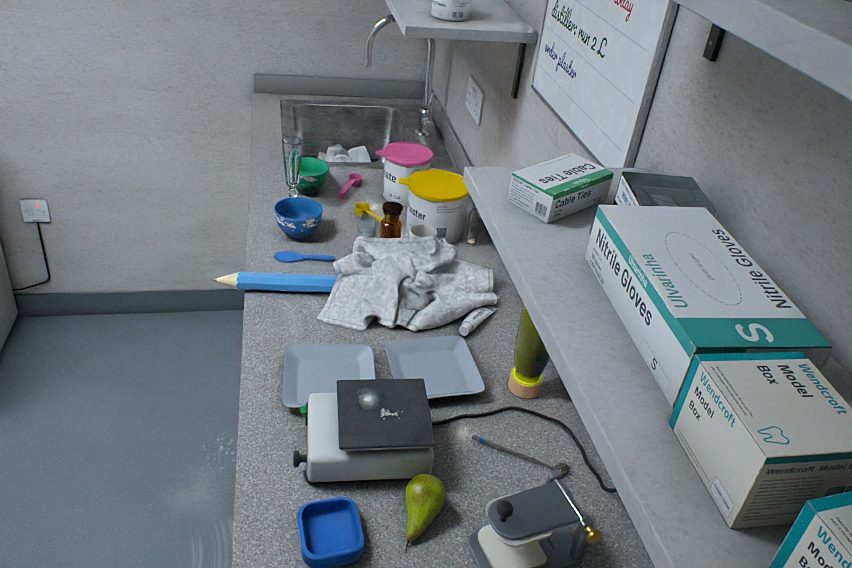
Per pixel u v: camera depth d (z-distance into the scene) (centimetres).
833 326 70.7
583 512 99.0
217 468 220.7
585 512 109.0
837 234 70.0
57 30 218.6
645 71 103.1
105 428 229.2
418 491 102.4
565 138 134.0
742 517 51.0
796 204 75.5
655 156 102.9
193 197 257.2
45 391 239.6
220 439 230.3
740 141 84.3
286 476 108.7
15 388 239.2
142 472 216.5
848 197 68.5
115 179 248.1
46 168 241.4
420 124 222.3
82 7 216.5
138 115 237.6
